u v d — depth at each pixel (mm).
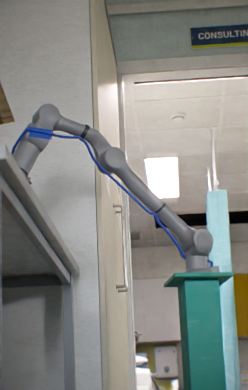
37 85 3079
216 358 2502
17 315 2865
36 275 2844
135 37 4418
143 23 4436
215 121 6478
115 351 3159
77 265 2825
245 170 7657
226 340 5969
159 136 6739
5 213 2102
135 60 4385
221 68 4342
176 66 4348
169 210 2612
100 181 2970
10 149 3021
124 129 4291
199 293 2548
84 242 2916
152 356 10316
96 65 3086
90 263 2895
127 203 4189
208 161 7375
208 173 7492
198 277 2542
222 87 5853
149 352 10331
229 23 4404
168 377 10194
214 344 2513
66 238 2923
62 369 2809
